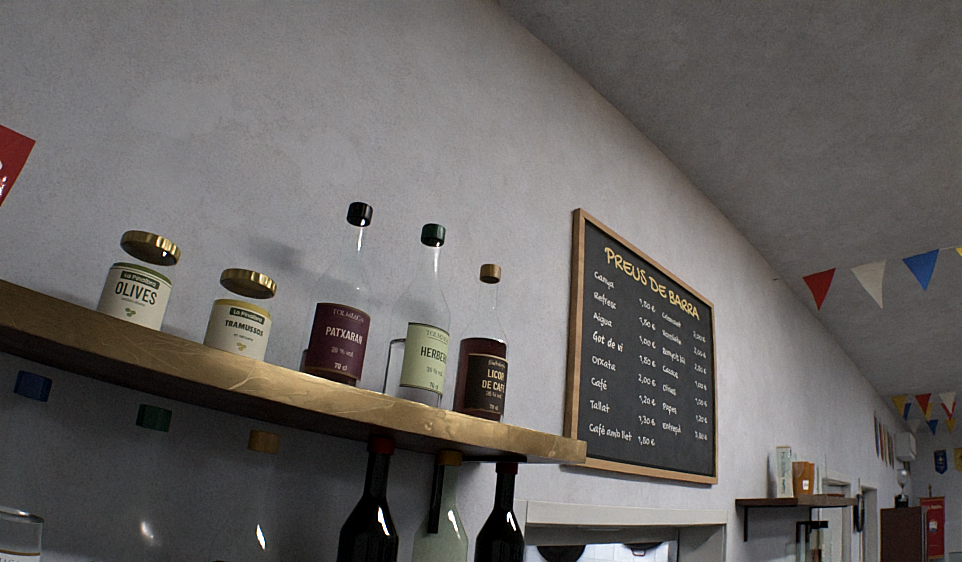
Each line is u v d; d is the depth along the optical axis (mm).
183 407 616
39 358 465
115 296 467
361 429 619
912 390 4499
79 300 549
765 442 1972
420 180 973
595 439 1161
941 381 4137
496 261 1072
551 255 1202
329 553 709
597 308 1263
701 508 1493
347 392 541
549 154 1280
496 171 1128
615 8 1237
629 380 1302
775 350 2256
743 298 2059
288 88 809
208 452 626
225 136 721
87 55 585
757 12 1170
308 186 807
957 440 6422
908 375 4019
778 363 2258
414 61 1022
